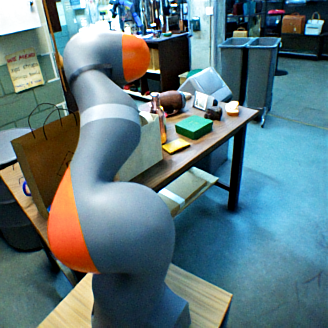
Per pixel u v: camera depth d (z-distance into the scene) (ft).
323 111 9.343
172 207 5.140
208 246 5.073
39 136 2.850
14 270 5.121
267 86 8.353
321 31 15.469
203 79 6.224
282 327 3.555
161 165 3.600
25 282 4.850
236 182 5.406
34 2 5.577
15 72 6.236
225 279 4.407
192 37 10.614
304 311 3.688
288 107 10.027
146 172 3.504
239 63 8.502
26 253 5.485
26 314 4.273
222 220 5.604
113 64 1.993
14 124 6.625
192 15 10.176
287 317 3.665
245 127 4.841
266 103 8.755
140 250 1.363
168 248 1.472
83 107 1.826
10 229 5.157
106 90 1.793
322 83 11.819
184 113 5.006
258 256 4.694
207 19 9.745
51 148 2.580
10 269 5.152
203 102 4.923
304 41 16.475
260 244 4.915
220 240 5.154
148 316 1.711
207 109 4.581
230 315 3.855
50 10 7.306
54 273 4.972
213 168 6.932
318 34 14.653
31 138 2.787
